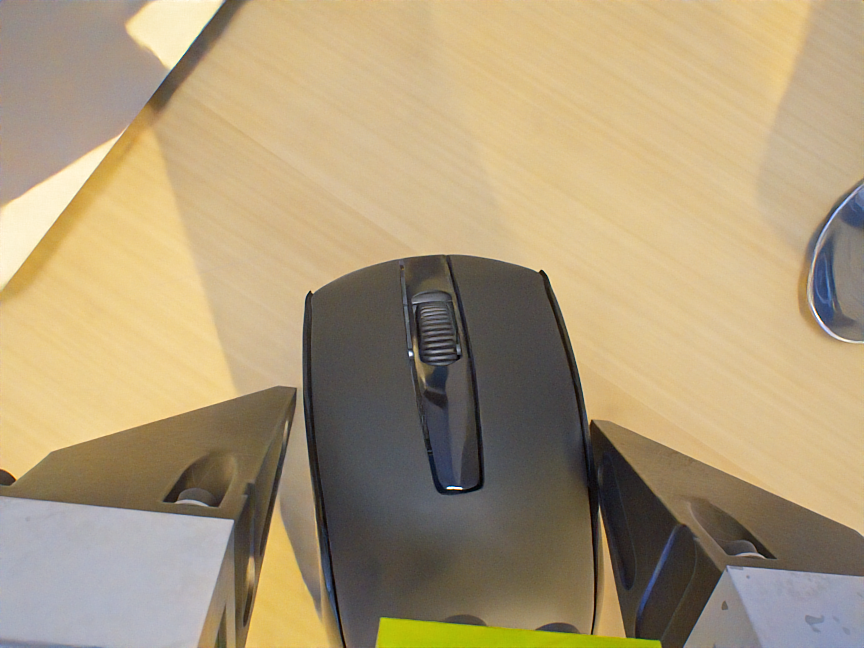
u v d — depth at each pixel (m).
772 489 0.179
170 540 0.088
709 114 0.195
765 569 0.096
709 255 0.188
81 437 0.172
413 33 0.194
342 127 0.189
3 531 0.085
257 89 0.189
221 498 0.107
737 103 0.196
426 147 0.189
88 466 0.105
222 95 0.188
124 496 0.097
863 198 0.187
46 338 0.175
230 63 0.190
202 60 0.190
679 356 0.183
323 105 0.190
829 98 0.198
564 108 0.193
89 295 0.178
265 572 0.169
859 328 0.182
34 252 0.179
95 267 0.179
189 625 0.078
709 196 0.191
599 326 0.183
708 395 0.182
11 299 0.176
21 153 0.145
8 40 0.125
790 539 0.110
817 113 0.197
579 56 0.196
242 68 0.190
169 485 0.102
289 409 0.146
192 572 0.084
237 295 0.180
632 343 0.183
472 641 0.069
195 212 0.183
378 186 0.187
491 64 0.194
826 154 0.195
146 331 0.177
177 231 0.182
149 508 0.095
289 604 0.168
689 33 0.199
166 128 0.186
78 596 0.080
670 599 0.113
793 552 0.105
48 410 0.172
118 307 0.178
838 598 0.093
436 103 0.191
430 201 0.187
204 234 0.182
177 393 0.175
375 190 0.186
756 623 0.088
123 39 0.153
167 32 0.166
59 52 0.138
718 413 0.181
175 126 0.186
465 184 0.188
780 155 0.194
